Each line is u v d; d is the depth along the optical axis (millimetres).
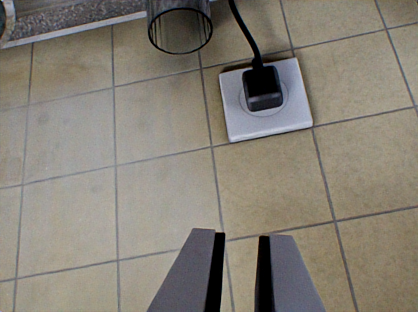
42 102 629
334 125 544
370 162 517
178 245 512
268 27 622
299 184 520
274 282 92
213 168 545
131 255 516
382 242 478
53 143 597
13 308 511
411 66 561
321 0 627
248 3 646
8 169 591
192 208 528
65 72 645
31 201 566
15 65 666
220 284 95
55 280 518
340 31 600
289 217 505
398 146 520
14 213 562
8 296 518
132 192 549
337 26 604
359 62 575
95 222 540
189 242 104
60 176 574
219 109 579
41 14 653
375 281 463
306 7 626
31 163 590
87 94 623
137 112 597
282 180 525
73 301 504
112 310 493
